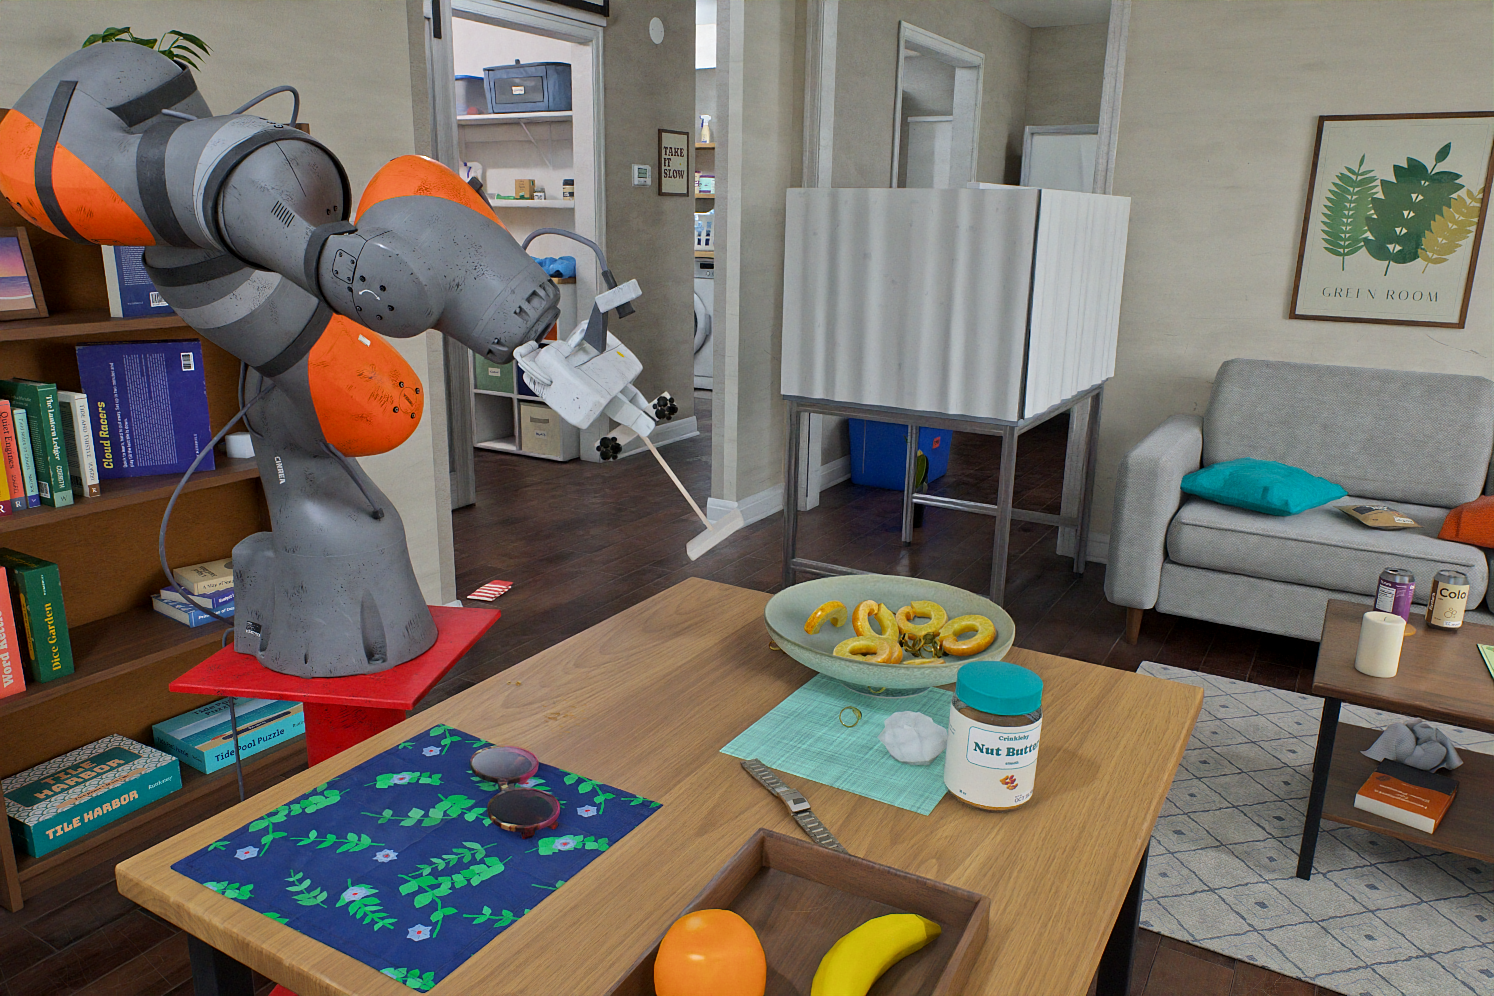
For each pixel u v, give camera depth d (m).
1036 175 6.640
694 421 6.297
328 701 1.361
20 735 2.212
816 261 3.089
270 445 1.399
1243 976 1.868
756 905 0.814
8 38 2.027
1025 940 0.787
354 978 0.737
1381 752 2.301
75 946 1.894
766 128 4.217
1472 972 1.880
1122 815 0.954
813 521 4.585
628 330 5.630
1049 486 5.249
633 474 5.348
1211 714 2.844
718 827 0.925
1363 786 2.139
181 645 2.196
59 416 1.944
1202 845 2.248
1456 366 3.402
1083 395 3.548
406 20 2.807
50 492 1.959
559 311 1.016
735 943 0.671
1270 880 2.132
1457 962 1.905
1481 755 2.336
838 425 5.207
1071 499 4.116
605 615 3.482
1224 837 2.278
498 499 4.847
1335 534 2.960
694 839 0.906
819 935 0.781
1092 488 3.842
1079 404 4.022
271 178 0.971
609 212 5.350
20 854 2.039
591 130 5.158
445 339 4.470
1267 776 2.532
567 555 4.079
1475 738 2.736
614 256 5.436
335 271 0.935
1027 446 6.156
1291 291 3.592
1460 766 2.287
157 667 2.451
